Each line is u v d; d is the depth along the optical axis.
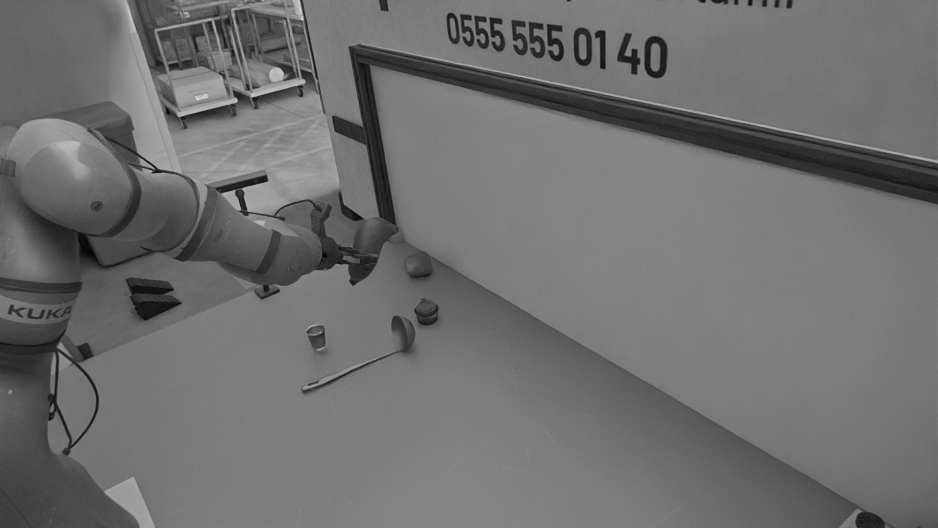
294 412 1.583
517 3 1.952
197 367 1.782
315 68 3.238
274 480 1.402
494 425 1.474
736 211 1.180
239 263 1.206
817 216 1.063
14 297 0.976
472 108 1.700
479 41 2.155
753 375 1.283
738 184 1.157
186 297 3.702
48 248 1.009
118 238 1.011
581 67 1.842
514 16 1.982
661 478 1.299
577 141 1.438
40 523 1.111
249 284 3.752
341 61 2.984
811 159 1.004
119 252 4.113
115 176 0.955
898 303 1.009
